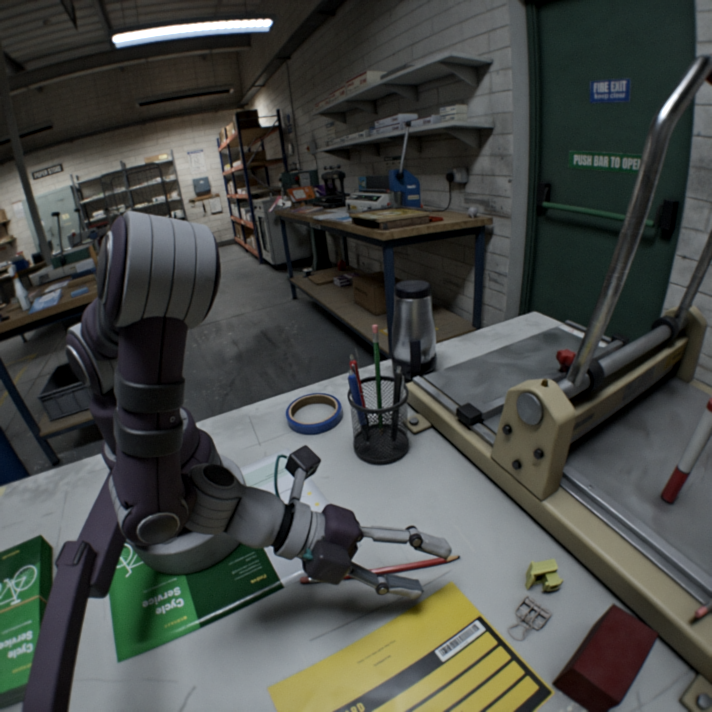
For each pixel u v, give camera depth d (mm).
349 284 3104
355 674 275
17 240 5158
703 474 345
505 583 334
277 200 3900
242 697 259
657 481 354
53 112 4544
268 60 4157
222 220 6793
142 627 314
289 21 3219
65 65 3610
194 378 2423
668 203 1112
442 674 266
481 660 271
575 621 284
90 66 3787
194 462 367
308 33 2849
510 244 1863
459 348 774
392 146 2499
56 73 3604
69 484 507
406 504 444
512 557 359
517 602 314
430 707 242
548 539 369
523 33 1329
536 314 894
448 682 259
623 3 910
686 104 188
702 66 176
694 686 191
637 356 415
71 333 283
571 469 387
